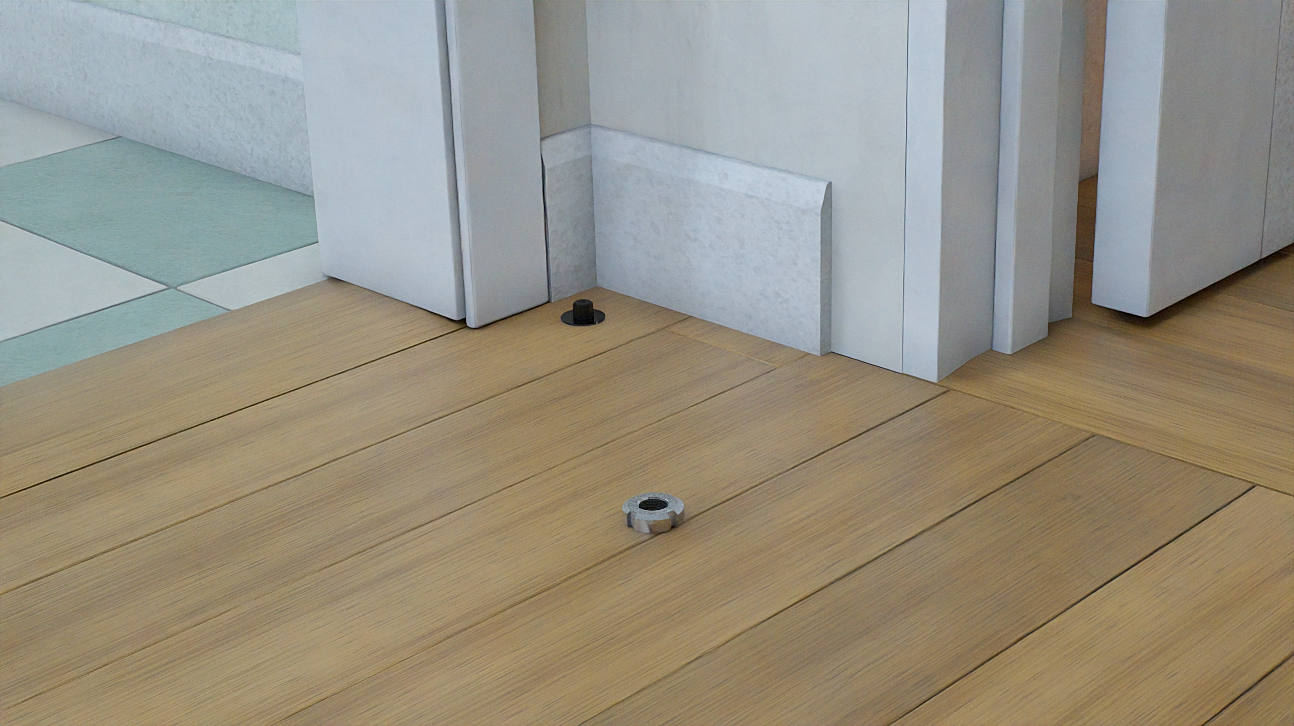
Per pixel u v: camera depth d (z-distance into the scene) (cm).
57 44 152.5
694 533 88.1
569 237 114.5
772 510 89.9
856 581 83.7
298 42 132.3
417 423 99.9
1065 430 96.8
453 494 92.4
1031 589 82.6
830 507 90.0
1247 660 77.0
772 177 105.5
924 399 100.7
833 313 106.0
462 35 105.3
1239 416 96.4
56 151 146.6
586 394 102.6
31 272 122.4
